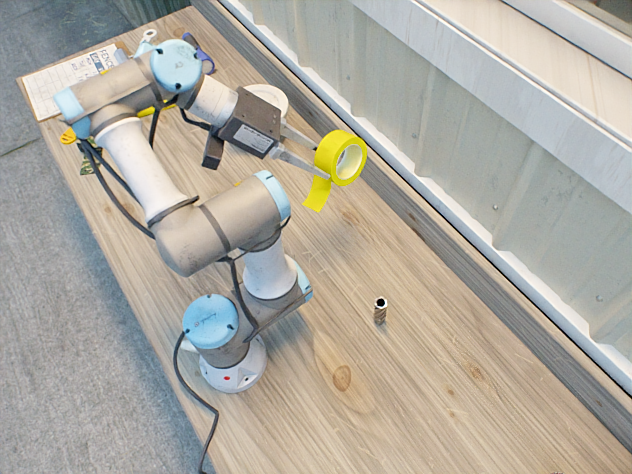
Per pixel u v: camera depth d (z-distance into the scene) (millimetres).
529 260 904
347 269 1069
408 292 1031
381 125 1108
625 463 836
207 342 778
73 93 601
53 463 1698
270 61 1314
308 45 1211
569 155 668
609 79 642
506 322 970
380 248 1093
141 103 636
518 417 885
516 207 828
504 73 690
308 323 1006
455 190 992
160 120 1355
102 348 1919
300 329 999
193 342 787
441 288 1032
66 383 1850
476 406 899
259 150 803
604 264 750
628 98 621
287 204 663
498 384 919
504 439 867
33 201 2343
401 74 943
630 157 591
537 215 822
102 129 609
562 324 881
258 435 892
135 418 1766
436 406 903
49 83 1458
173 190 635
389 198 1129
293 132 859
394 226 1123
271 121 801
